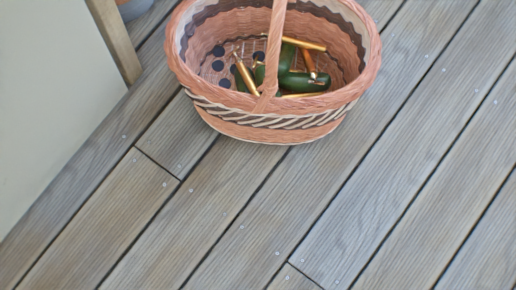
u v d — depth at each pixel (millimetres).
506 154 1677
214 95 1411
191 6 1480
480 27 1765
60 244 1614
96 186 1656
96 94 1471
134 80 1708
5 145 1267
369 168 1666
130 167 1663
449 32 1760
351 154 1675
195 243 1618
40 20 1112
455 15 1773
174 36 1440
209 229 1627
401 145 1682
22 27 1080
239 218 1633
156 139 1682
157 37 1753
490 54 1746
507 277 1600
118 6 1648
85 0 1326
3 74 1116
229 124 1569
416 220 1634
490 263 1609
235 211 1638
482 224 1633
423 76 1791
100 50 1360
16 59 1122
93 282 1592
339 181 1657
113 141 1681
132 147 1677
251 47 1729
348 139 1685
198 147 1677
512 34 1761
